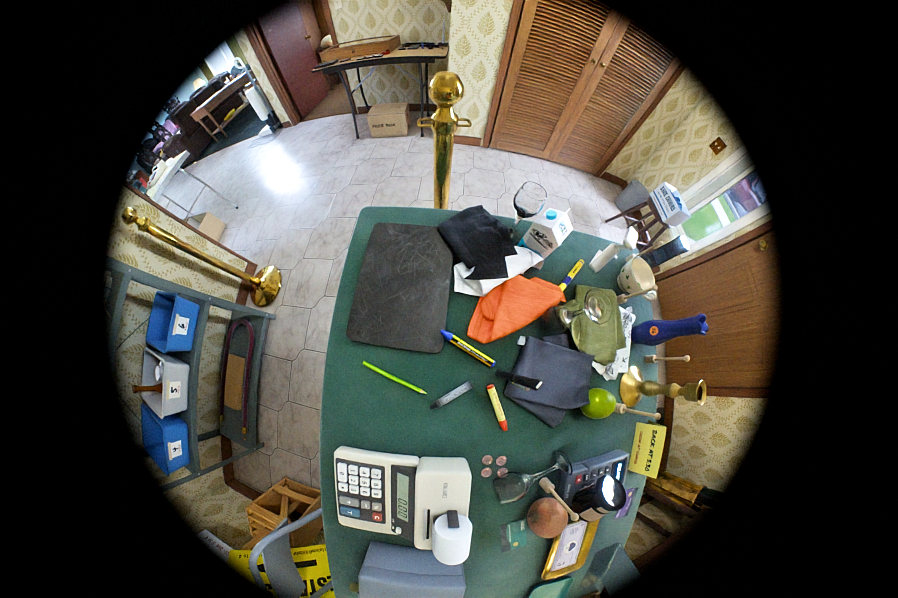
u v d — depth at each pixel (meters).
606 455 0.265
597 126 1.037
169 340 0.383
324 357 1.001
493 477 0.268
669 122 0.701
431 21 0.762
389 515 0.223
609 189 1.483
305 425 0.889
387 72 1.227
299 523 0.281
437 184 0.503
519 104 1.055
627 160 1.222
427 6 0.631
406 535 0.202
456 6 0.450
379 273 0.347
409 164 1.399
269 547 0.190
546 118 1.111
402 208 0.397
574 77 0.736
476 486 0.263
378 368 0.310
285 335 1.018
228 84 1.226
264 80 0.978
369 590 0.125
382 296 0.337
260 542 0.175
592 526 0.219
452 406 0.301
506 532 0.232
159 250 0.419
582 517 0.176
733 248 0.518
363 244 0.371
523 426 0.294
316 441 0.869
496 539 0.228
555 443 0.285
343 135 1.531
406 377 0.311
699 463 0.500
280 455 0.818
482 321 0.335
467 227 0.363
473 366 0.320
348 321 0.323
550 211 0.293
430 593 0.130
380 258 0.355
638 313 0.357
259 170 1.418
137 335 0.321
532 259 0.329
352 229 1.218
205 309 0.553
